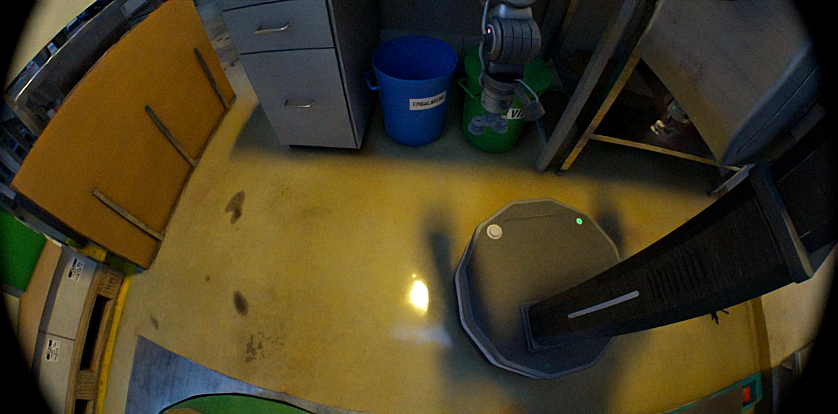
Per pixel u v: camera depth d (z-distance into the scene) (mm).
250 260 1015
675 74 195
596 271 757
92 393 573
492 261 780
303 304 941
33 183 387
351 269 1017
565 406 750
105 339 739
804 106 96
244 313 905
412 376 827
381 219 1125
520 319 693
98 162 665
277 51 809
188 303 899
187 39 1021
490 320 694
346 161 1271
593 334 418
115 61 654
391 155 1291
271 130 1376
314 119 1085
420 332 905
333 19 724
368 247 1063
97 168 663
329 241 1071
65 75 514
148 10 3054
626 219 1134
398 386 808
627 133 1012
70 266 640
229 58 1795
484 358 773
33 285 486
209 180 1209
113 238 754
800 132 108
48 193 450
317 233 1087
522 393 788
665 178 1268
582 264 770
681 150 985
